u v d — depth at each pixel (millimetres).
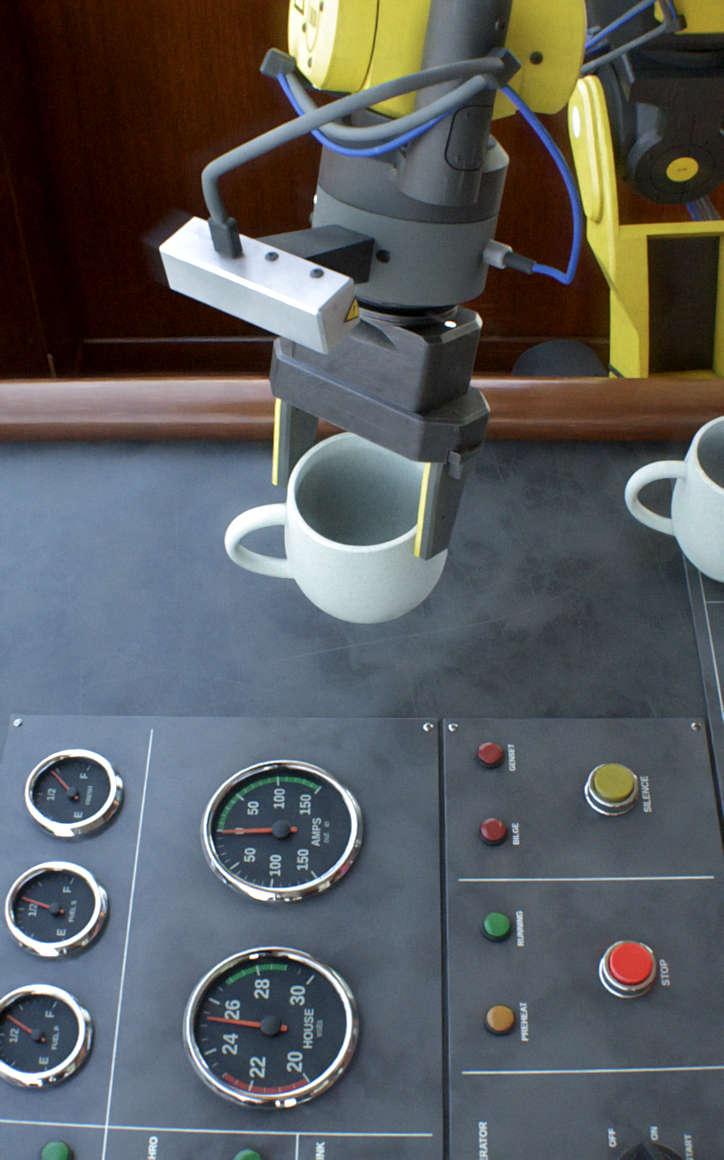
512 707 872
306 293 583
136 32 1956
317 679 888
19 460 1016
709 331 1390
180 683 887
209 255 606
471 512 976
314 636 910
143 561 952
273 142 532
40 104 2047
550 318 2350
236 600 930
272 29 1953
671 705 871
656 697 875
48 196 2147
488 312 2344
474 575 940
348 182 644
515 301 2325
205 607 926
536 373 1912
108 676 891
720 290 1358
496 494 987
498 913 774
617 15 1142
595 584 934
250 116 2065
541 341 2376
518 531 965
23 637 912
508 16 578
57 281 2223
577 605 923
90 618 922
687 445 1016
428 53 586
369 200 641
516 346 2383
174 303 2338
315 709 873
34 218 2066
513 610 921
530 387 1019
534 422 1009
